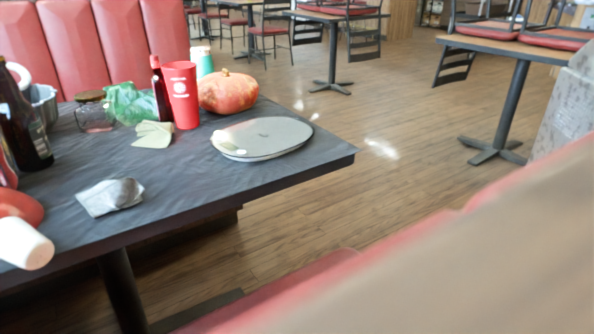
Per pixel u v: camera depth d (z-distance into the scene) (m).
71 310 1.313
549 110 1.027
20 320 1.276
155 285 1.417
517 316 0.060
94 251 0.554
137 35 1.510
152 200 0.640
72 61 1.407
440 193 1.996
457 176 2.158
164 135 0.876
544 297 0.063
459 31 2.194
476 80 4.000
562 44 1.765
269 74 4.221
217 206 0.652
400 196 1.969
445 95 3.529
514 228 0.080
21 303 1.327
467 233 0.078
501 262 0.071
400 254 0.074
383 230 1.714
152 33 1.546
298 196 1.969
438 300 0.063
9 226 0.493
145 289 1.399
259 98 1.140
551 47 1.877
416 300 0.063
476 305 0.062
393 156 2.387
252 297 0.826
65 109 1.050
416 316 0.060
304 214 1.825
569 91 0.940
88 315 1.294
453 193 1.996
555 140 0.986
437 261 0.071
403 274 0.068
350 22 6.697
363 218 1.796
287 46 5.726
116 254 0.958
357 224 1.754
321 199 1.943
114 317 1.287
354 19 3.069
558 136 0.973
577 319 0.059
